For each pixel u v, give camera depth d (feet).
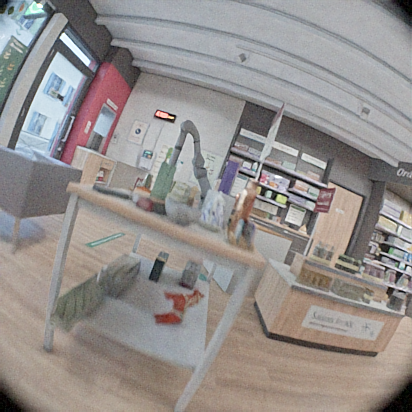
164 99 12.749
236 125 12.466
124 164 12.906
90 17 7.235
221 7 5.483
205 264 9.103
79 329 2.981
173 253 9.363
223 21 6.555
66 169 5.196
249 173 11.889
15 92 5.816
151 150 12.796
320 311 4.650
